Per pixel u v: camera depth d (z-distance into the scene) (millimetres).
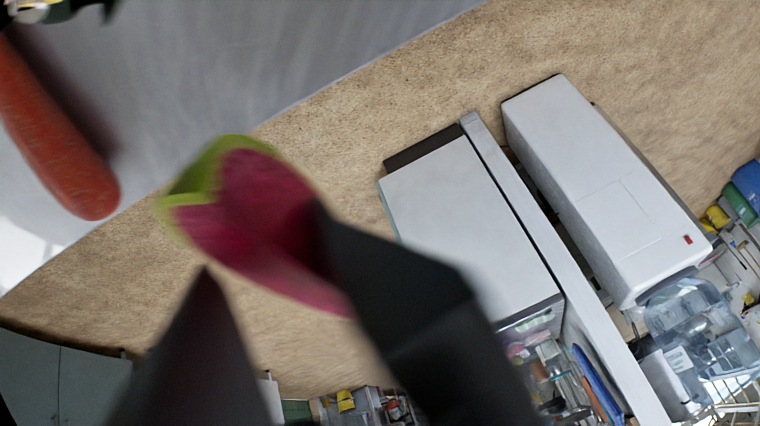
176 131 257
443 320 55
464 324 56
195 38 213
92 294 1774
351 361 4209
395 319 59
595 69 1733
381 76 1377
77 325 1936
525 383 66
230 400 95
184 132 260
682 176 3246
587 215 1325
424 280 64
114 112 229
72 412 1742
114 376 2108
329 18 233
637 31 1618
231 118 265
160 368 79
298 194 122
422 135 1697
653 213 1249
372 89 1409
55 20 149
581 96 1554
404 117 1575
